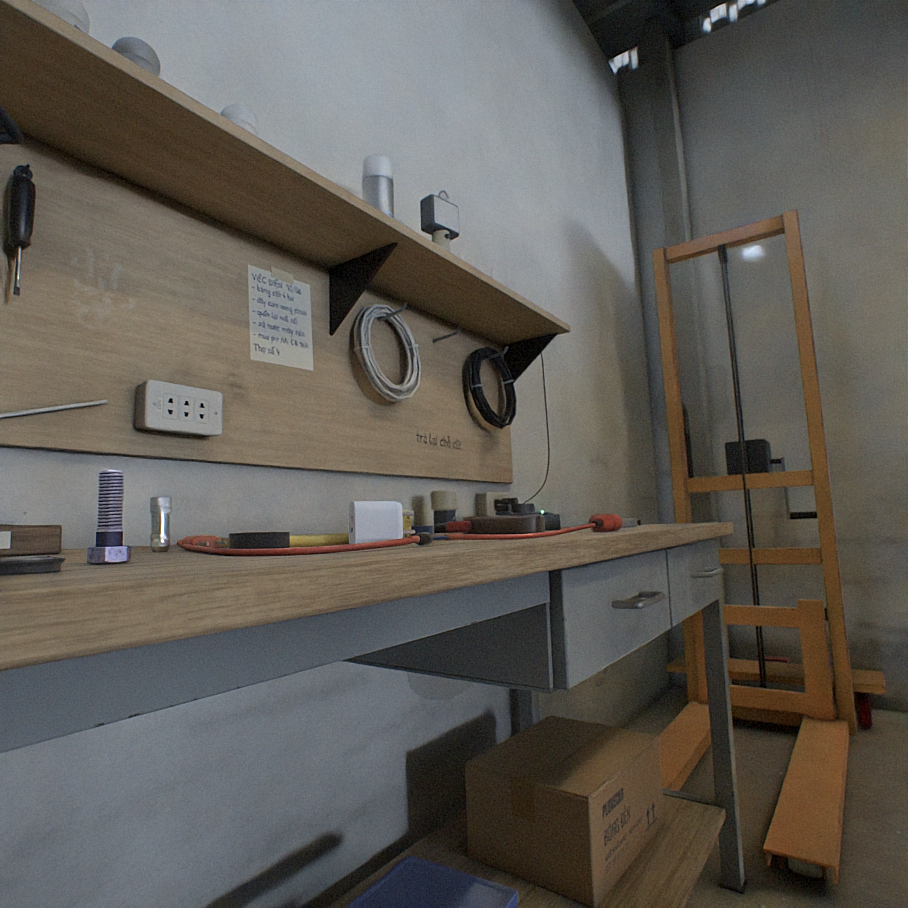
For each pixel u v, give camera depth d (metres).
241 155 0.799
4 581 0.253
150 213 0.868
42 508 0.729
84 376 0.769
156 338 0.857
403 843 1.186
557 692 1.809
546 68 2.280
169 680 0.291
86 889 0.717
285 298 1.066
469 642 0.694
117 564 0.369
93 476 0.783
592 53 2.881
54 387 0.738
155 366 0.852
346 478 1.168
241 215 0.954
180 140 0.763
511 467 1.680
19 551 0.543
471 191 1.694
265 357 1.016
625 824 1.050
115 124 0.727
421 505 1.355
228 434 0.940
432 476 1.372
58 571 0.313
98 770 0.745
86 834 0.725
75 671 0.257
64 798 0.710
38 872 0.679
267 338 1.023
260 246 1.031
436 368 1.430
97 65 0.634
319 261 1.133
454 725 1.368
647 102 3.085
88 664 0.262
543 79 2.241
